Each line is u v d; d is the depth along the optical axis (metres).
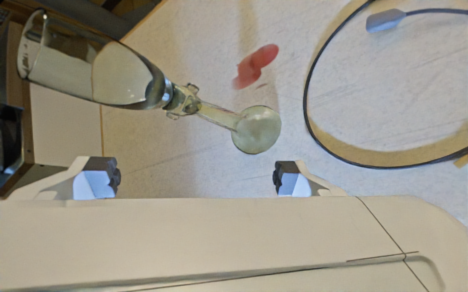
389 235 0.096
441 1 0.185
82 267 0.068
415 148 0.191
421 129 0.189
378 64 0.207
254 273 0.077
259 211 0.096
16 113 0.871
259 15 0.275
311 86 0.239
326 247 0.087
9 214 0.077
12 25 0.874
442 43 0.184
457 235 0.098
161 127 0.362
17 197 0.093
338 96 0.224
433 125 0.185
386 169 0.198
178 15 0.352
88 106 1.044
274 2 0.265
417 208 0.112
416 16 0.193
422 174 0.188
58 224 0.077
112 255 0.072
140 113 0.393
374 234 0.096
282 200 0.104
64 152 0.914
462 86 0.176
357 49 0.217
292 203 0.102
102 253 0.072
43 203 0.083
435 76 0.185
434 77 0.186
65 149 0.920
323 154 0.230
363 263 0.087
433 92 0.186
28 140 0.841
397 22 0.194
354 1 0.220
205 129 0.313
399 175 0.196
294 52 0.250
